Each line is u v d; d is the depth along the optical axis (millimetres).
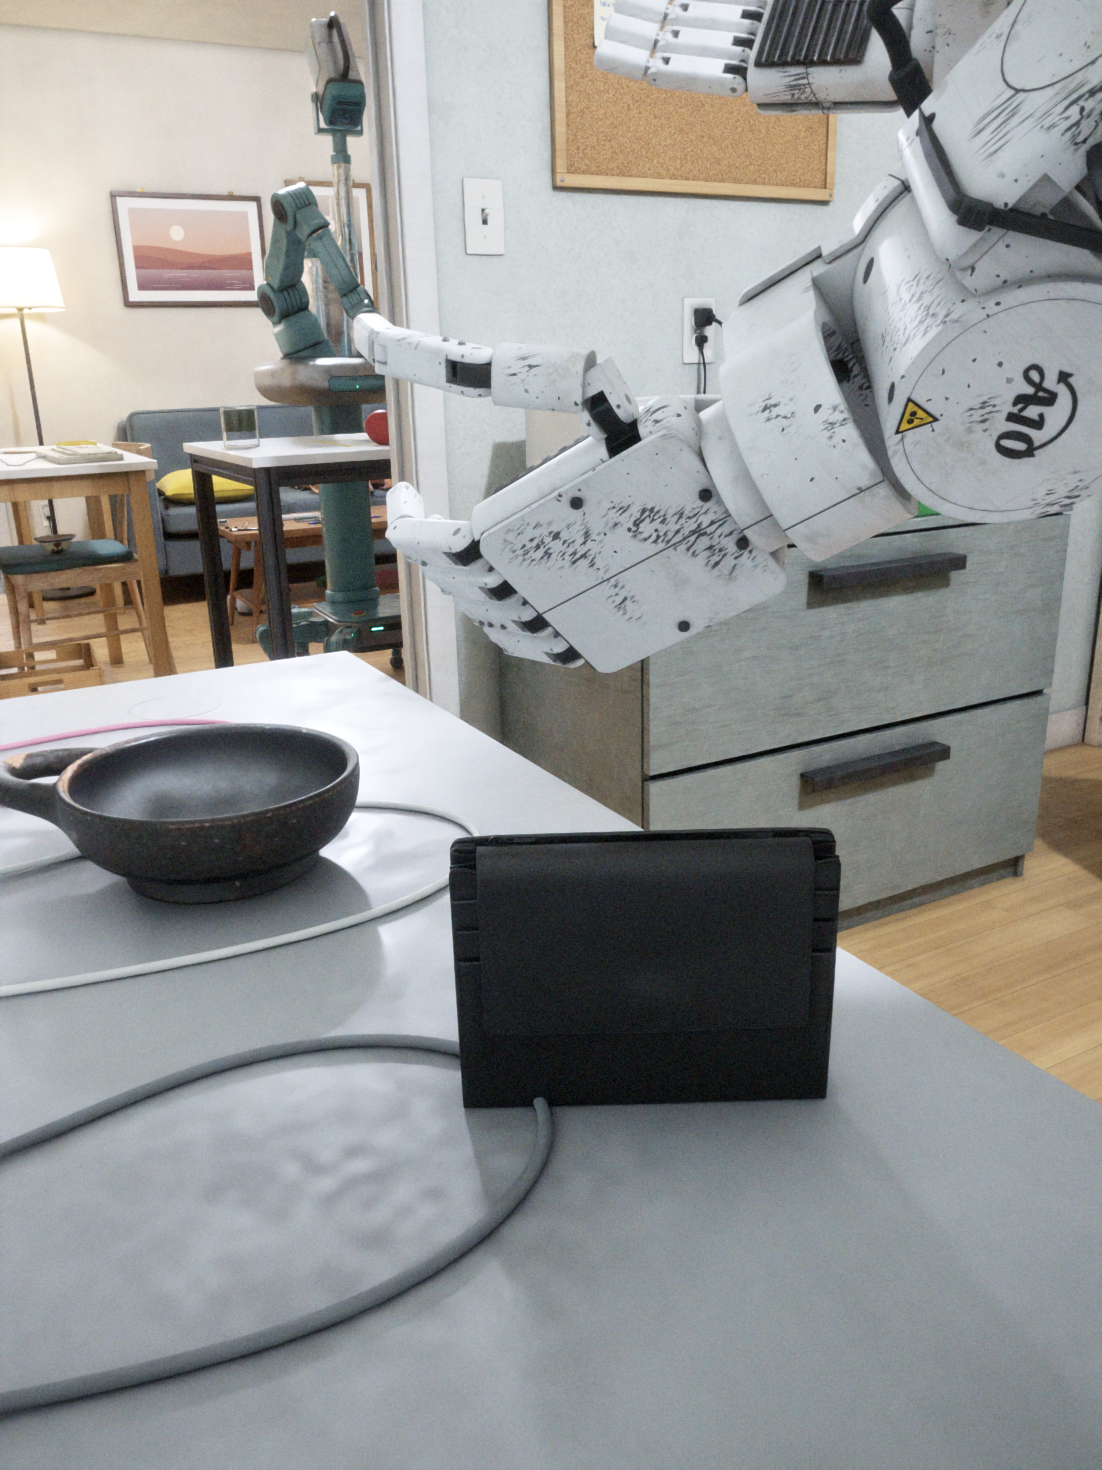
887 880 1992
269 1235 282
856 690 1836
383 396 3216
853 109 610
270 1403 236
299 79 5496
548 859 302
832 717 1826
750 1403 233
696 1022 315
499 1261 272
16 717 726
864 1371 239
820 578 1737
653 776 1839
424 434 1890
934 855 2034
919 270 319
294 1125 324
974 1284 261
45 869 499
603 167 1919
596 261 1967
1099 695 2877
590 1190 295
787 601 1718
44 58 4982
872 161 2185
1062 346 298
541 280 1929
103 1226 287
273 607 2341
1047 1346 244
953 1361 241
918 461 327
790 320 359
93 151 5165
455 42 1759
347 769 483
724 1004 313
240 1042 365
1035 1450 221
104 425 5488
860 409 388
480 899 303
